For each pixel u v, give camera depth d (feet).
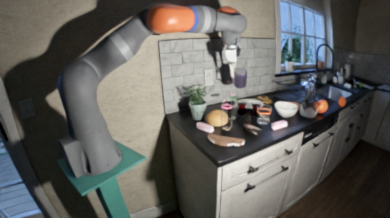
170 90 4.150
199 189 3.521
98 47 2.190
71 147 2.207
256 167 2.930
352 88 5.976
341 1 6.383
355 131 5.973
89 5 2.878
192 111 3.822
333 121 4.175
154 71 3.889
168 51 3.854
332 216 4.141
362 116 6.206
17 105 2.731
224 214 3.173
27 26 2.398
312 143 3.867
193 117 3.880
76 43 3.028
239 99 4.962
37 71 2.797
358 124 6.075
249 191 3.302
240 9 4.268
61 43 2.882
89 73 2.099
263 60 5.042
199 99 3.874
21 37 2.407
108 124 3.800
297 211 4.766
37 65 2.760
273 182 3.605
